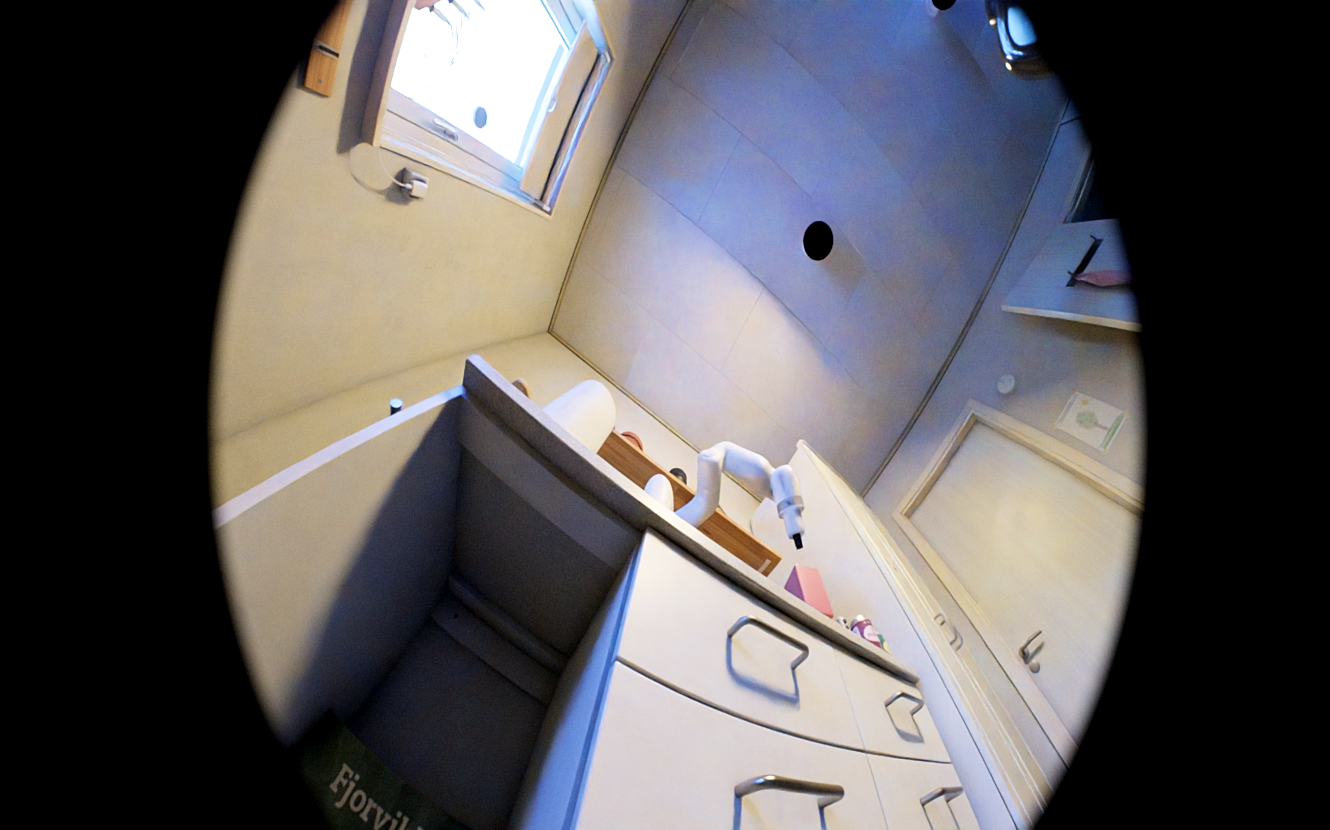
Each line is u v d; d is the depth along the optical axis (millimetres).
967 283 1467
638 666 222
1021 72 200
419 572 356
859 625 573
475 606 487
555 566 428
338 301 464
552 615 475
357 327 551
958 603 1024
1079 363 716
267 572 103
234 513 75
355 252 463
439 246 739
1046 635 606
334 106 265
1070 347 775
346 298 485
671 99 1382
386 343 679
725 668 272
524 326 1554
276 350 331
